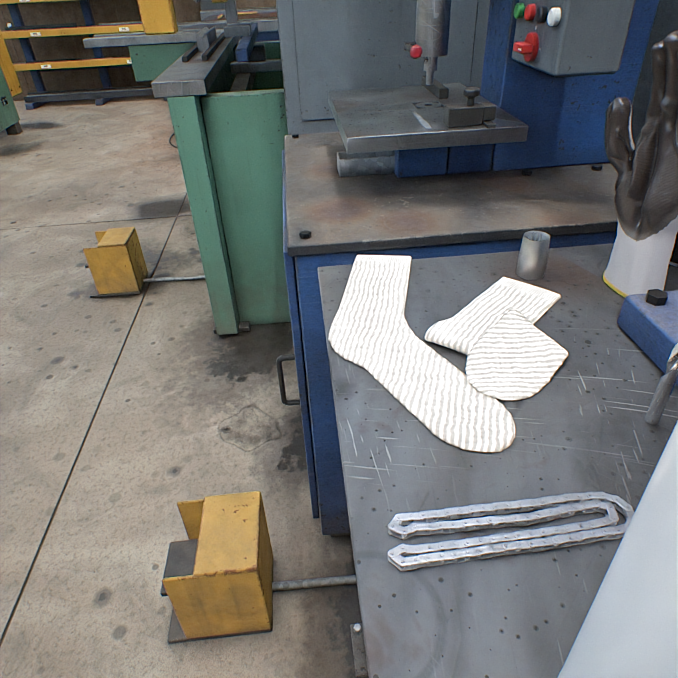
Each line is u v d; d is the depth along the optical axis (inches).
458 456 15.08
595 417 16.12
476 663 10.62
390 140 33.55
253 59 84.79
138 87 236.80
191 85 58.95
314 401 39.41
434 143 33.91
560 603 11.54
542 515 13.09
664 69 18.47
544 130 39.56
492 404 16.54
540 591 11.77
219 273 72.63
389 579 12.15
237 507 42.62
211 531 40.89
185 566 42.88
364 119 37.02
